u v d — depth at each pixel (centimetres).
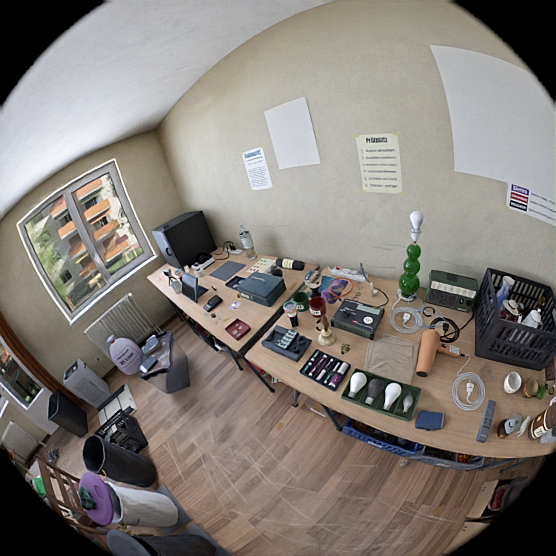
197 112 120.9
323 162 96.4
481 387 40.4
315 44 50.3
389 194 84.6
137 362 176.1
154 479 75.4
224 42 57.1
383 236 100.1
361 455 84.6
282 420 120.0
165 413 134.0
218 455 101.1
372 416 52.6
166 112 136.7
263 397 139.0
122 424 114.6
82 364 134.1
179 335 219.8
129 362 167.7
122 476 54.1
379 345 75.2
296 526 50.0
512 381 31.7
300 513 58.6
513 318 38.9
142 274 205.9
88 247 152.7
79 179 123.3
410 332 75.2
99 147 121.4
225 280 150.1
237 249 184.2
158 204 203.1
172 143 165.2
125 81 53.4
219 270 166.4
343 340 83.3
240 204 159.2
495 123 27.6
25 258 82.5
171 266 206.8
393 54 36.8
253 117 100.7
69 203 120.8
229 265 169.4
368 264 117.1
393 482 60.6
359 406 57.3
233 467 92.6
